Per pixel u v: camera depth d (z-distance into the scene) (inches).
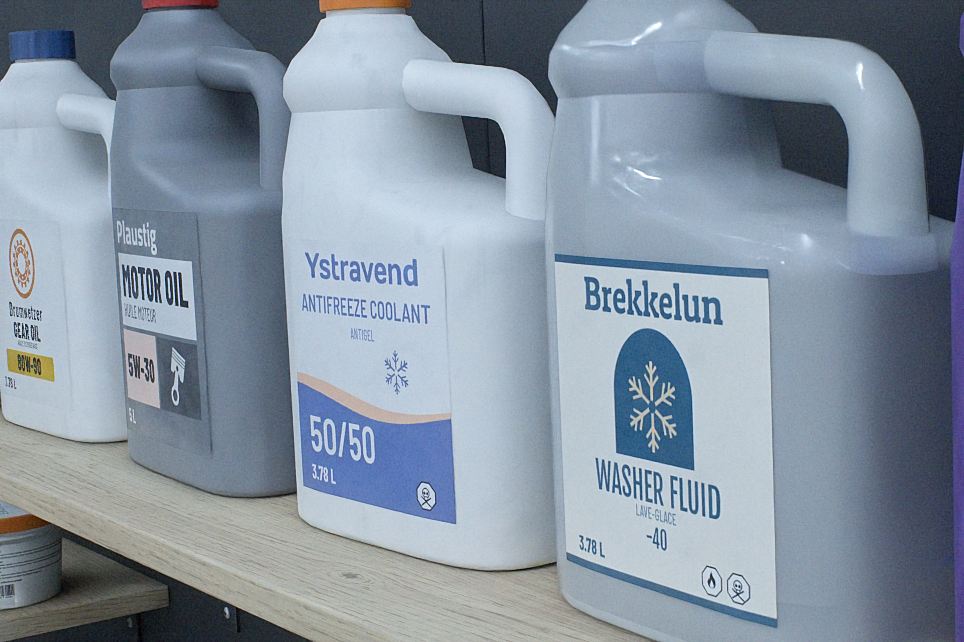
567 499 28.29
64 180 47.64
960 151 29.11
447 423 31.18
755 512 24.36
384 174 33.48
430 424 31.51
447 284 30.81
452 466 31.22
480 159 40.68
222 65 39.63
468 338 30.70
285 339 38.01
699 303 24.84
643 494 26.41
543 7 38.09
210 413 38.42
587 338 27.25
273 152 37.87
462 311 30.70
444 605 29.23
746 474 24.41
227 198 37.39
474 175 34.24
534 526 31.11
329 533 34.72
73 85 48.81
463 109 32.32
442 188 32.74
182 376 39.31
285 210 34.85
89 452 44.70
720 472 24.84
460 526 31.30
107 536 37.18
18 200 47.39
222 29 41.88
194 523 36.13
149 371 41.04
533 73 38.64
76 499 39.02
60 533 57.59
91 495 39.38
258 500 38.07
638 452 26.41
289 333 35.35
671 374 25.54
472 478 31.03
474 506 31.08
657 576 26.32
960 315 21.19
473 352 30.68
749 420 24.26
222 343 37.88
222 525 35.83
